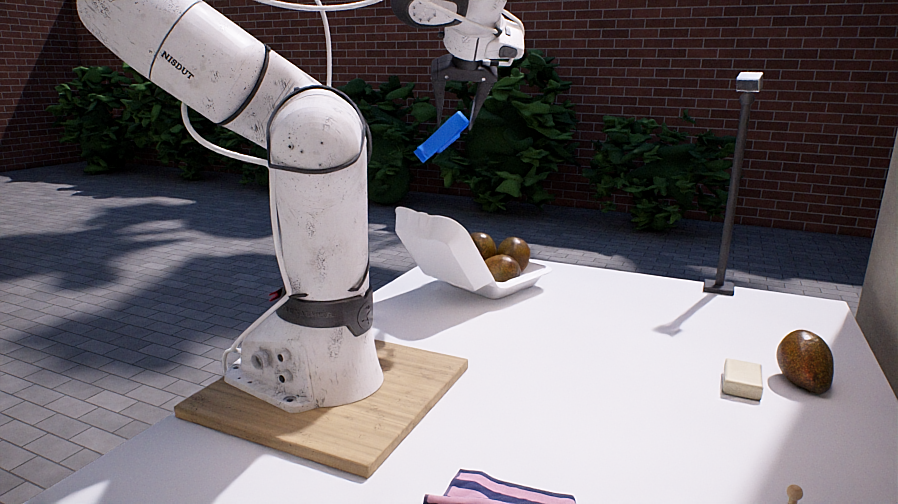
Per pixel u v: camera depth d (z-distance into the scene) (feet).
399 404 2.581
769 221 17.186
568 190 19.445
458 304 3.879
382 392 2.676
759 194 17.114
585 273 4.524
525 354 3.192
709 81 16.901
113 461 2.262
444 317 3.668
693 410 2.668
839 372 3.027
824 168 16.264
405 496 2.101
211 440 2.405
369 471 2.184
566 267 4.661
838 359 3.170
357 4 2.648
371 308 2.625
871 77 15.288
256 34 22.988
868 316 4.086
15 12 24.749
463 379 2.921
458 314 3.717
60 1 26.349
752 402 2.738
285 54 22.667
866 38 15.119
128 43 2.110
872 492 2.137
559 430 2.507
